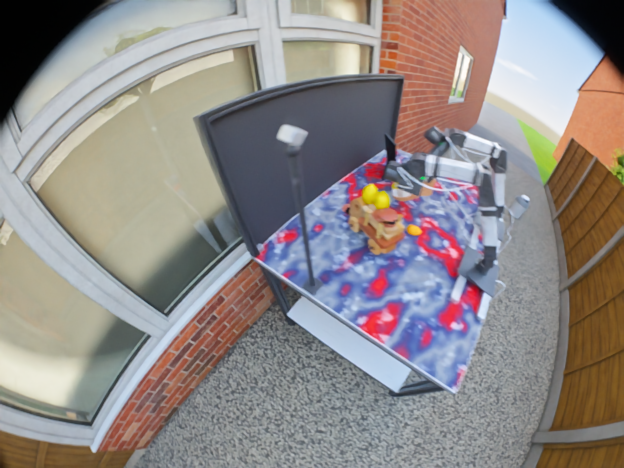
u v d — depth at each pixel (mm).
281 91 449
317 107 631
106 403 669
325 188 1041
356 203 805
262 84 555
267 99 462
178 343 1000
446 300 760
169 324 919
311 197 991
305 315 1363
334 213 977
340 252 867
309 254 621
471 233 929
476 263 774
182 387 1202
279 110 525
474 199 1074
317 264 842
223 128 430
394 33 566
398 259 848
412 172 574
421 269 825
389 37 609
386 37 617
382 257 853
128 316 673
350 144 964
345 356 1240
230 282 1126
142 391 871
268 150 613
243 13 224
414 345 686
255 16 255
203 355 1253
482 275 756
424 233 917
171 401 1159
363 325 725
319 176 938
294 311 1377
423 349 679
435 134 631
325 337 1295
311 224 945
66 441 355
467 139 586
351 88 671
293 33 409
